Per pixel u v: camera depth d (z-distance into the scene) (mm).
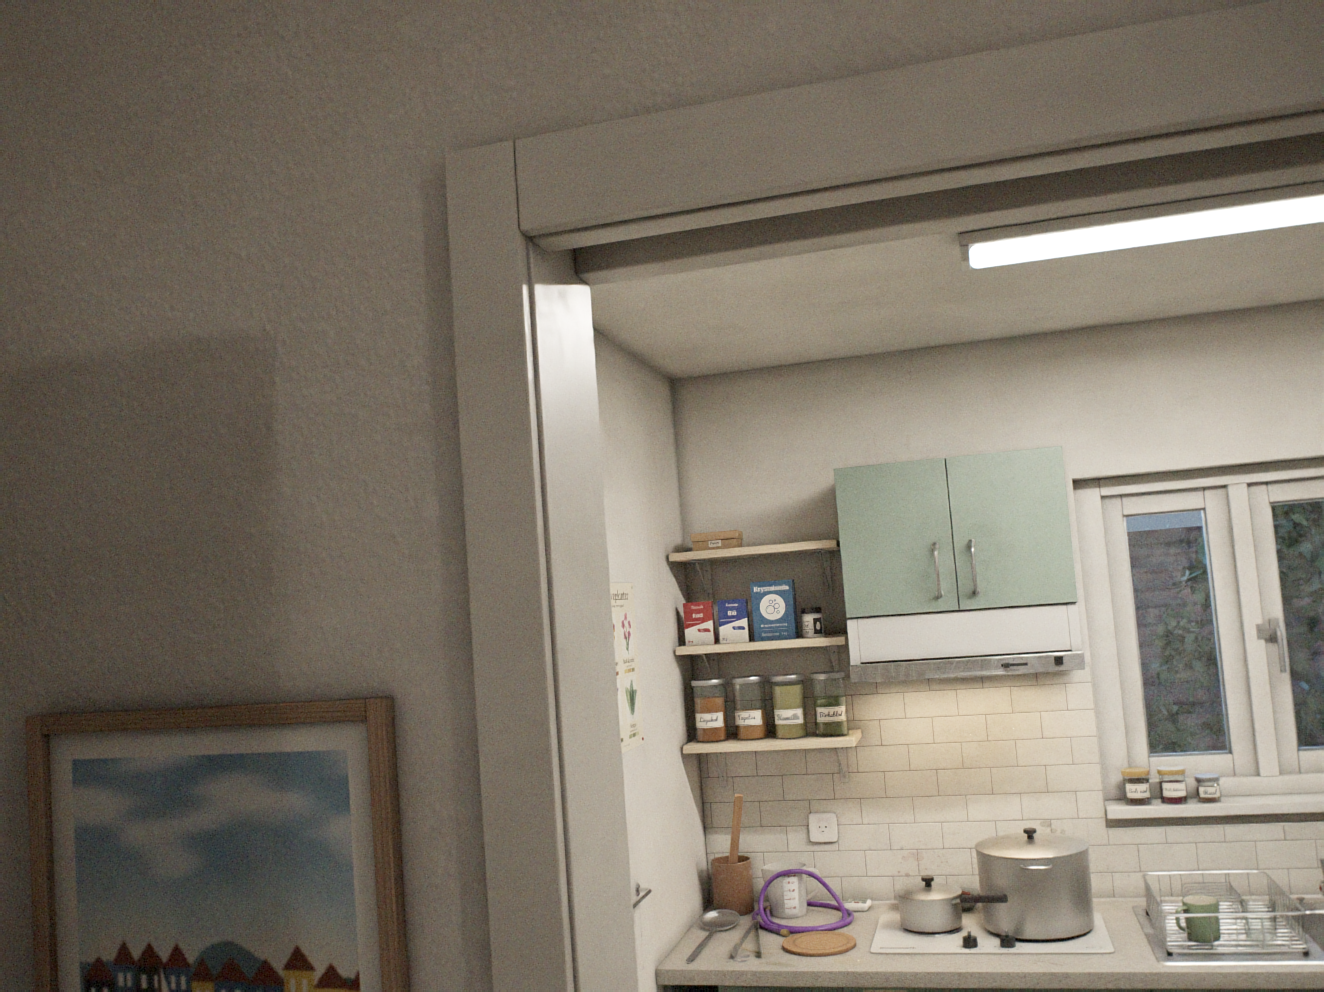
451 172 780
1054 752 3203
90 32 890
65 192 886
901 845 3296
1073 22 690
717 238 835
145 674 835
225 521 826
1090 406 3248
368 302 807
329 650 796
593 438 868
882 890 3302
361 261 810
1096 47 672
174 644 830
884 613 3058
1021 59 684
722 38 750
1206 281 2820
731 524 3503
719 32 751
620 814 845
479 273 770
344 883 774
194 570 830
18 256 894
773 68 739
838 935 2975
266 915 788
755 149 724
